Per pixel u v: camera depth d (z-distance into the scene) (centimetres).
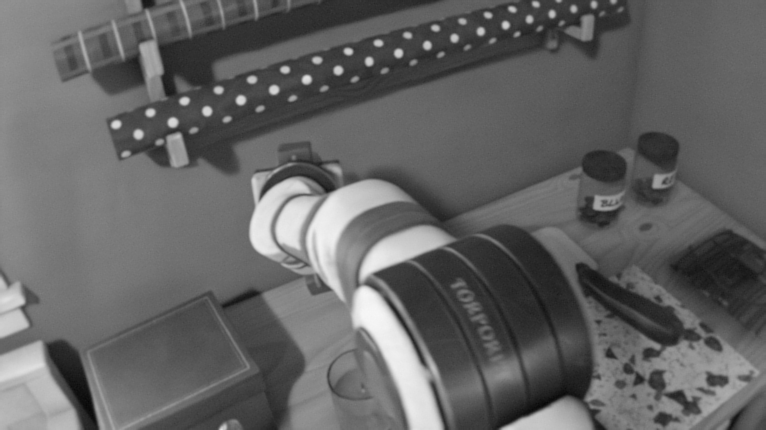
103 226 82.1
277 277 101.8
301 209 36.9
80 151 75.0
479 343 18.4
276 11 68.4
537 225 108.6
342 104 90.4
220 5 64.7
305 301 98.5
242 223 93.1
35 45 65.1
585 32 89.6
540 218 110.0
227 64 78.9
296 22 80.2
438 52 81.2
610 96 116.6
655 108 116.1
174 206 86.0
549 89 108.1
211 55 77.1
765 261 92.5
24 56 65.1
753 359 81.3
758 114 93.8
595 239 104.5
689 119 109.0
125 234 84.5
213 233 91.5
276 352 90.7
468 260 20.2
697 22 98.5
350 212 27.3
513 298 19.1
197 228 89.8
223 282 97.1
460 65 96.4
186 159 71.1
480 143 107.2
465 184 110.7
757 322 83.9
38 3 62.7
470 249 20.7
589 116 116.8
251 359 72.9
